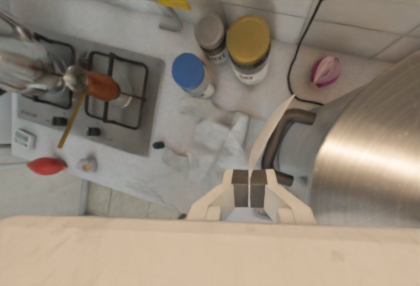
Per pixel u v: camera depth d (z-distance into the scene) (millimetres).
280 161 322
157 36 509
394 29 325
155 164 575
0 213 1174
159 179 581
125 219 58
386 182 105
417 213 102
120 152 590
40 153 647
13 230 55
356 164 110
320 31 381
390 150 103
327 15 333
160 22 502
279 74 470
